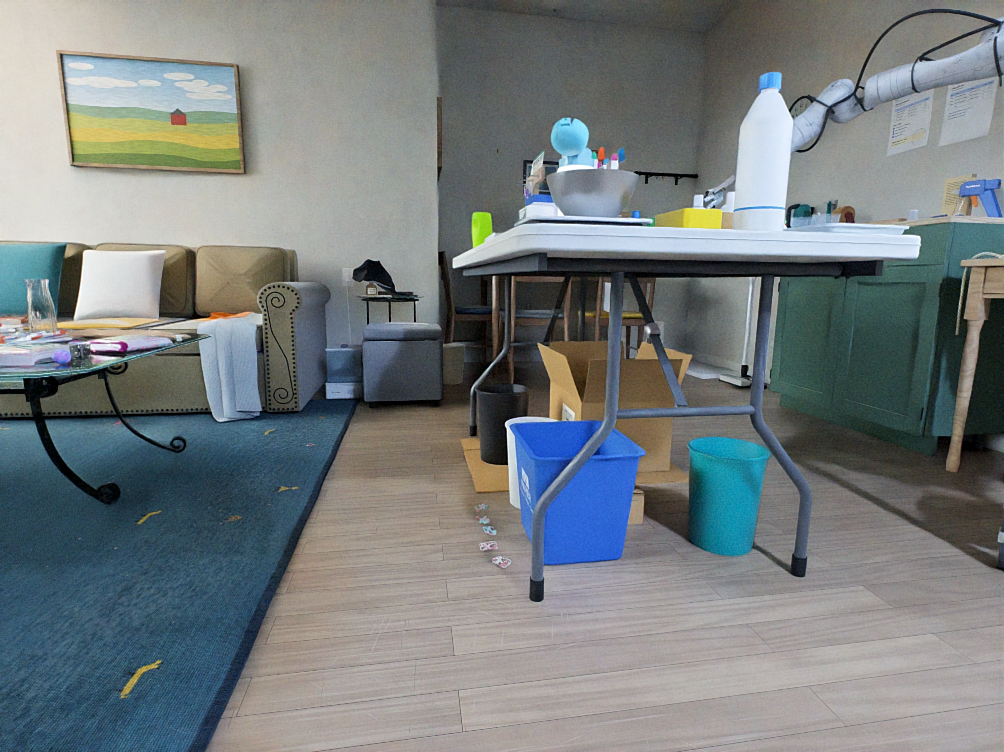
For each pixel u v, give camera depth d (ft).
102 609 3.473
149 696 2.739
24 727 2.542
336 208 11.053
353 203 11.094
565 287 6.510
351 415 8.423
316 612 3.508
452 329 12.402
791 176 10.986
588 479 3.985
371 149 10.981
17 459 6.268
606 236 2.850
